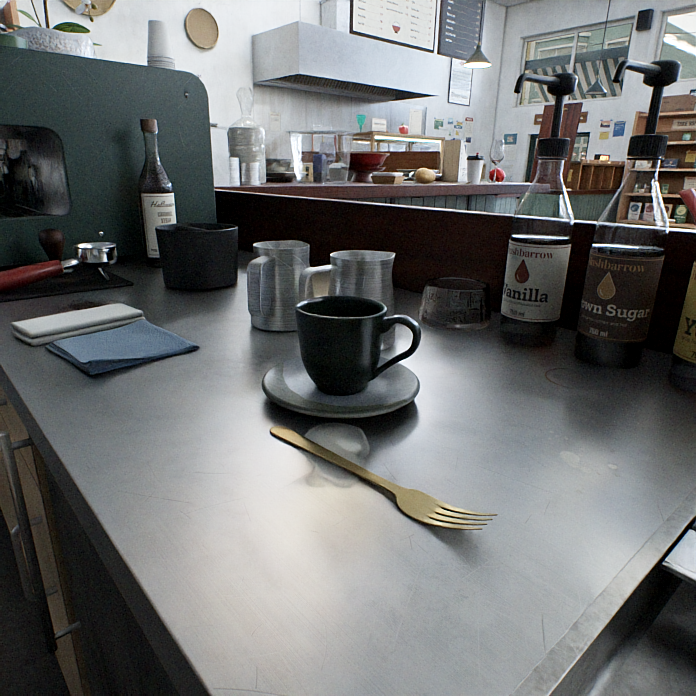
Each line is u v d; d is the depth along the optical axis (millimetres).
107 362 554
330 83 6142
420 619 257
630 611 284
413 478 374
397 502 341
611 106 7205
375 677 227
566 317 731
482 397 510
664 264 623
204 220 1255
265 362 591
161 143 1142
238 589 273
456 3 4860
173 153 1165
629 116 7062
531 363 603
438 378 555
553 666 232
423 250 903
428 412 476
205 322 738
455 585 278
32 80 962
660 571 311
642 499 355
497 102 8472
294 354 618
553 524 328
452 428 447
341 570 287
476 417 468
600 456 408
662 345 643
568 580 283
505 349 649
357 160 2515
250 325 728
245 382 535
